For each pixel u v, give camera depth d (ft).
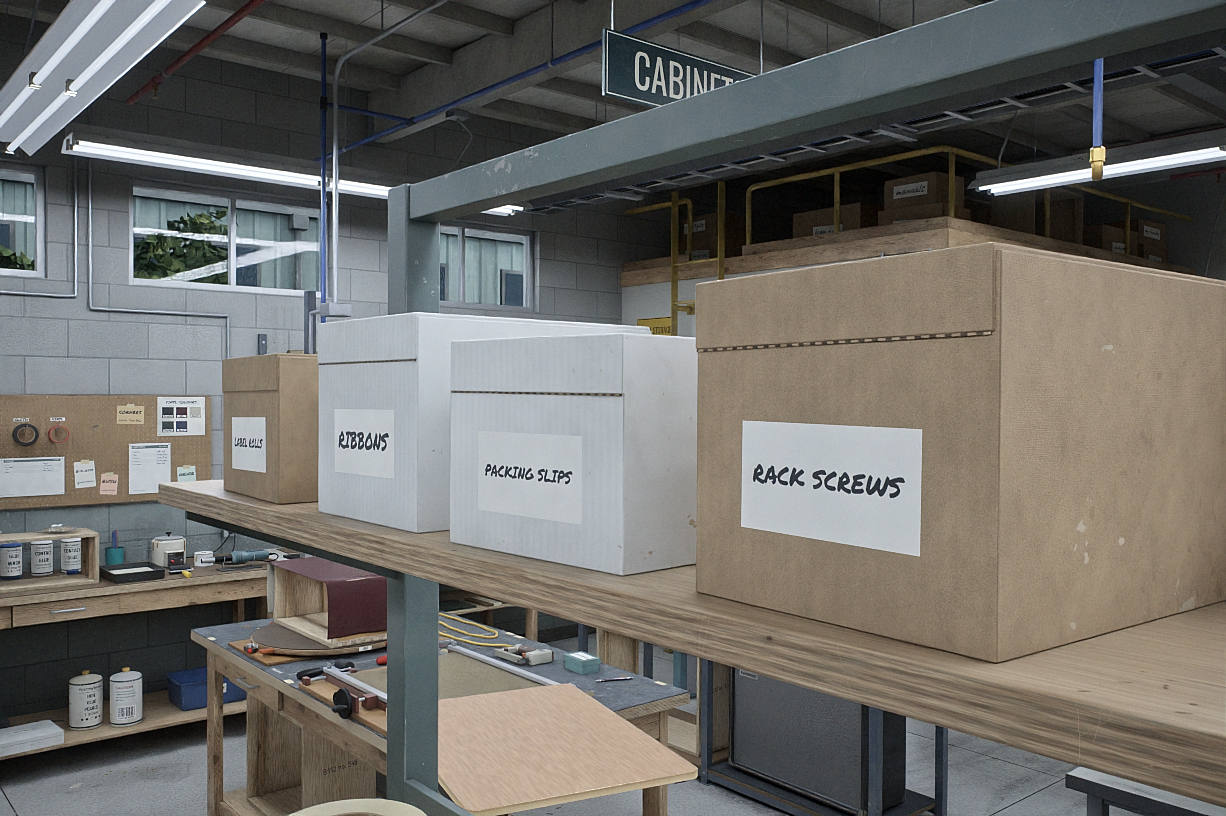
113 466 18.222
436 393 2.115
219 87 19.412
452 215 3.558
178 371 18.996
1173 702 0.963
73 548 17.331
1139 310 1.275
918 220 19.354
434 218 3.621
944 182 20.924
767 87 2.344
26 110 13.353
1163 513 1.322
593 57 15.844
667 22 14.337
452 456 1.959
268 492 2.685
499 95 17.890
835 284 1.266
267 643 12.438
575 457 1.690
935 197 20.766
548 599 1.624
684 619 1.384
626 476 1.613
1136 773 0.928
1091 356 1.205
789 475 1.332
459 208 3.423
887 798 14.016
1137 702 0.963
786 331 1.333
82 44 10.787
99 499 18.080
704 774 15.737
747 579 1.398
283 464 2.627
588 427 1.669
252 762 13.673
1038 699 0.999
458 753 7.359
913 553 1.177
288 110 20.294
